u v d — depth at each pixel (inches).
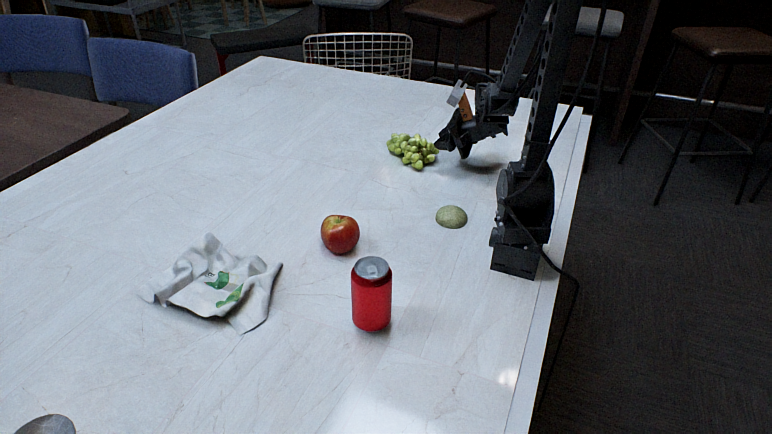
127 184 47.58
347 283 37.01
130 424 27.78
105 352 31.72
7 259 38.76
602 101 128.45
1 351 31.70
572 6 28.33
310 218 43.49
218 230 41.99
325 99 64.29
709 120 103.56
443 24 97.93
